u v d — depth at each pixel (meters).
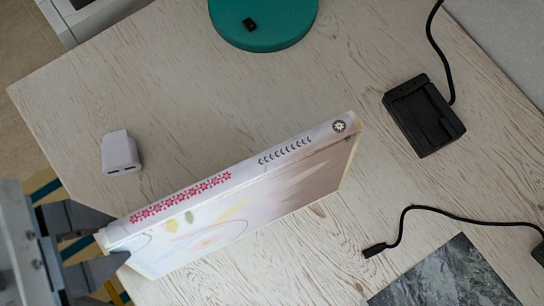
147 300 0.675
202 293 0.676
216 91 0.761
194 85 0.765
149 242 0.535
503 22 0.713
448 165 0.719
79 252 1.449
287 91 0.759
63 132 0.748
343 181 0.678
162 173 0.726
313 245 0.691
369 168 0.721
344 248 0.689
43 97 0.765
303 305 0.668
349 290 0.672
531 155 0.721
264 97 0.757
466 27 0.783
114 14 0.834
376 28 0.786
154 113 0.753
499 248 0.684
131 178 0.725
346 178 0.717
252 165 0.517
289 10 0.774
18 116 1.583
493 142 0.728
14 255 0.337
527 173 0.713
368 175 0.718
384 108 0.747
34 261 0.349
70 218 0.447
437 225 0.695
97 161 0.734
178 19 0.799
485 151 0.724
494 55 0.765
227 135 0.740
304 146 0.522
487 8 0.724
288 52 0.778
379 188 0.712
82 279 0.440
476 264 0.677
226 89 0.762
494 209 0.699
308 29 0.781
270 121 0.745
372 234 0.693
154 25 0.797
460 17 0.782
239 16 0.773
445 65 0.759
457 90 0.753
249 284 0.678
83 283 0.440
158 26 0.797
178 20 0.799
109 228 0.502
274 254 0.689
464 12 0.768
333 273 0.679
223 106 0.754
